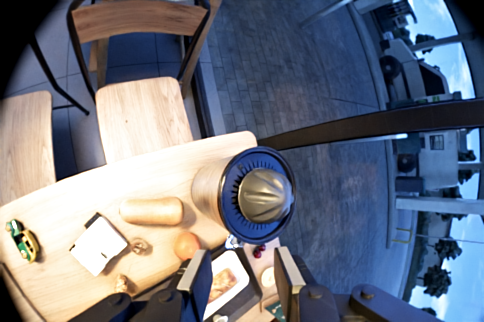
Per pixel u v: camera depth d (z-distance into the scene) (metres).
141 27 0.319
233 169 0.259
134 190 0.318
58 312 0.184
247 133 0.487
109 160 0.481
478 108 0.158
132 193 0.315
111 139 0.481
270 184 0.245
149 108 0.555
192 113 1.094
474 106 0.163
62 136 0.610
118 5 0.209
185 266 0.079
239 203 0.262
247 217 0.268
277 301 0.557
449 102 0.203
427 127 0.255
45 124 0.321
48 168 0.342
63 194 0.224
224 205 0.251
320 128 0.468
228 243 0.325
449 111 0.208
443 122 0.225
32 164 0.301
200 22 0.377
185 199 0.387
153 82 0.552
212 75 1.160
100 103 0.442
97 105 0.436
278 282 0.082
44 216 0.195
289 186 0.257
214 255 0.428
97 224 0.251
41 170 0.325
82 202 0.249
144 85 0.533
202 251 0.088
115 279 0.282
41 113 0.305
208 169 0.332
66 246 0.222
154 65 0.901
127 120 0.510
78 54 0.254
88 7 0.163
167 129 0.604
